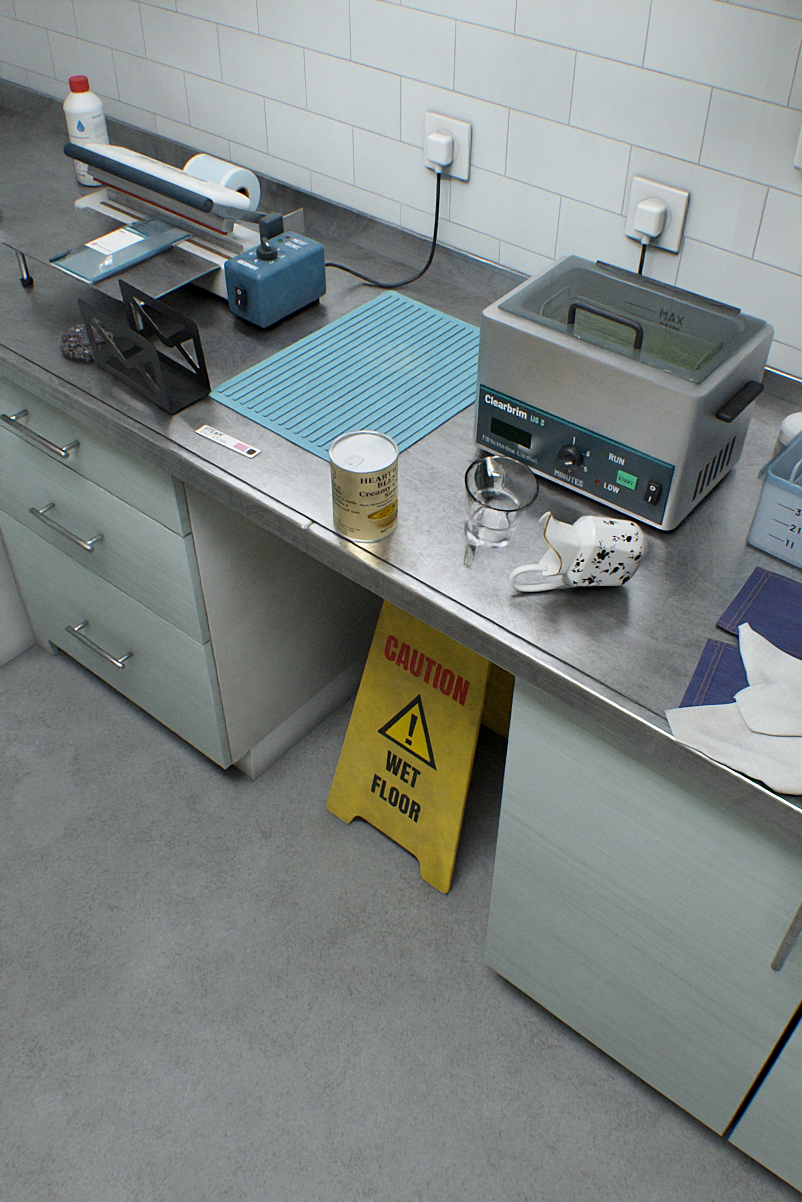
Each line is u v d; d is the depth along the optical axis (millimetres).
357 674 2302
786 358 1486
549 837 1443
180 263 1685
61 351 1633
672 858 1291
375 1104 1720
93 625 2089
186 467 1451
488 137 1601
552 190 1580
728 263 1464
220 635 1843
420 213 1764
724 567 1301
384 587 1302
